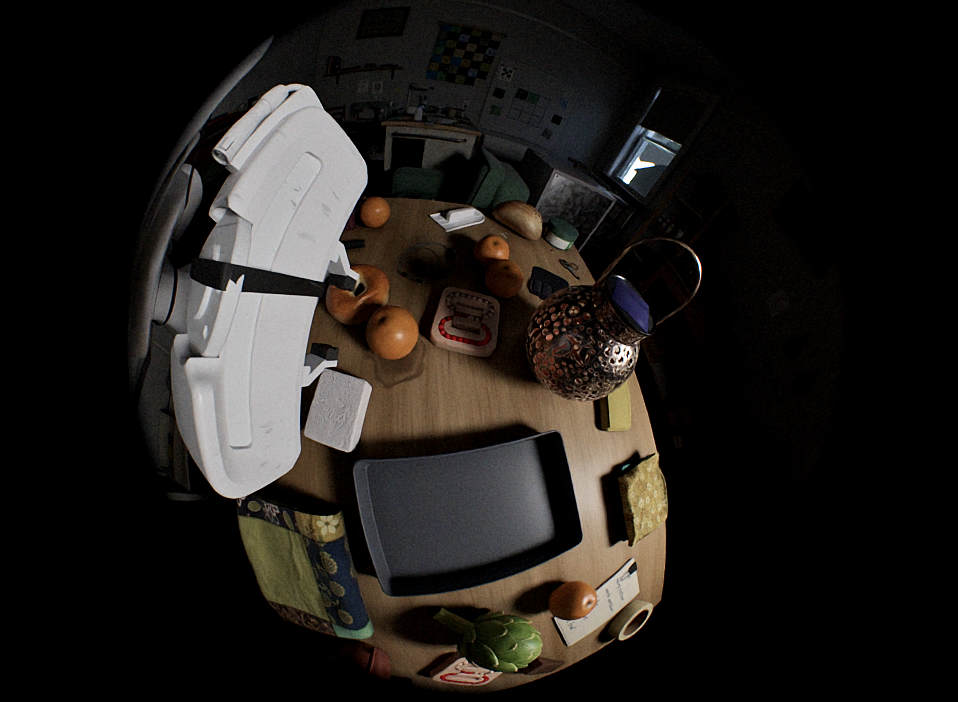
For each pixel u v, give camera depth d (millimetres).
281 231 56
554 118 1645
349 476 173
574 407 309
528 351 260
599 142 1905
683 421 1000
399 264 352
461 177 1006
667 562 519
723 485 502
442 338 286
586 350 194
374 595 87
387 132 843
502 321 355
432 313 323
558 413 296
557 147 2036
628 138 1548
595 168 2251
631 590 118
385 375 253
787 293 406
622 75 914
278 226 53
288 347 74
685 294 1016
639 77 848
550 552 162
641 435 315
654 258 1469
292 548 71
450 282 367
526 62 1001
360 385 211
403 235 400
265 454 52
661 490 224
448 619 79
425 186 992
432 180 971
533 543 179
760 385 625
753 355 721
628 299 189
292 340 77
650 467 252
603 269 2135
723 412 913
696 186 982
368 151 1722
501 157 2158
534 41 728
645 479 237
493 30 609
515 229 499
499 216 492
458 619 82
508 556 164
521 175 1090
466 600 114
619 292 189
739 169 516
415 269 360
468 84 1229
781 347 472
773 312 546
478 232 477
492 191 745
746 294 780
